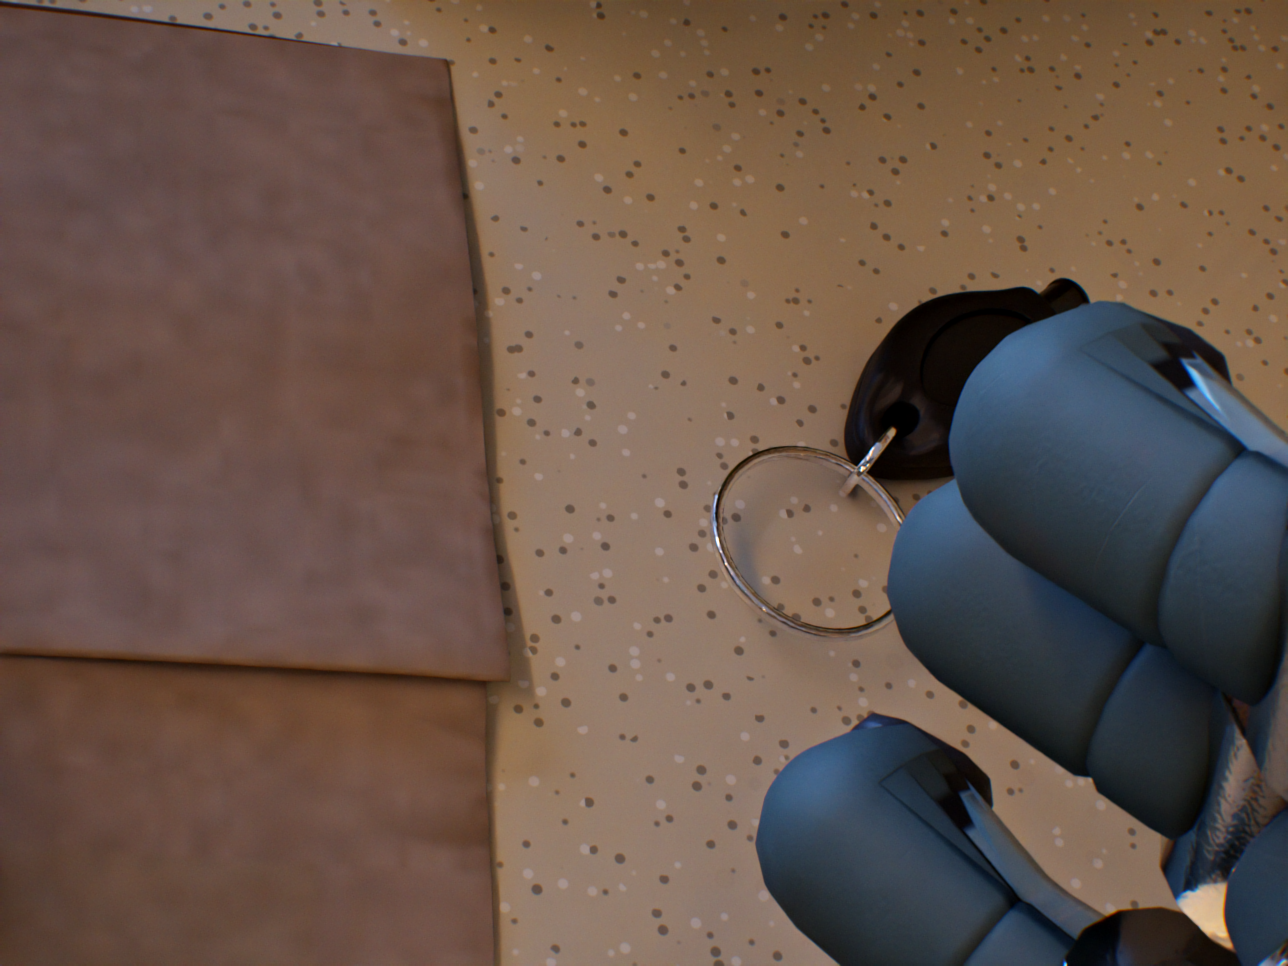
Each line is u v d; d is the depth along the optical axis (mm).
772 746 335
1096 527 143
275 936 302
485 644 324
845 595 349
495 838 318
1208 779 156
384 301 345
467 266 353
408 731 318
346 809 312
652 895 320
